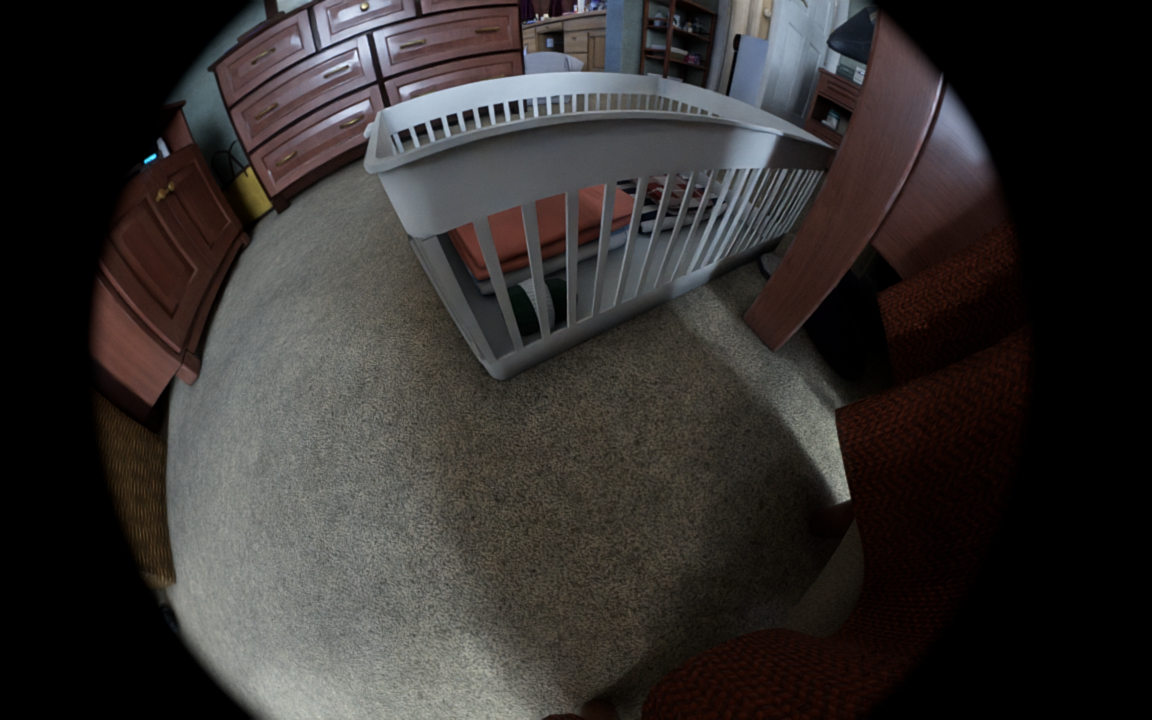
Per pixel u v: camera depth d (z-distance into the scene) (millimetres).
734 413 285
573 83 392
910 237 107
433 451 271
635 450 270
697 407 291
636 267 402
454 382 312
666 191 190
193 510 162
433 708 115
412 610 181
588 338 331
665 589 197
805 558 188
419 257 145
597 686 144
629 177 164
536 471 262
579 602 195
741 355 325
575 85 397
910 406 52
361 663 132
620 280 265
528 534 230
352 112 631
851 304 325
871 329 304
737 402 292
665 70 1269
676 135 145
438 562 212
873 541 53
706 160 176
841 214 161
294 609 147
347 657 131
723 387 303
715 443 269
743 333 342
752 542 210
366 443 272
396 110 297
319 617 152
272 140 477
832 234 181
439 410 295
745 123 147
